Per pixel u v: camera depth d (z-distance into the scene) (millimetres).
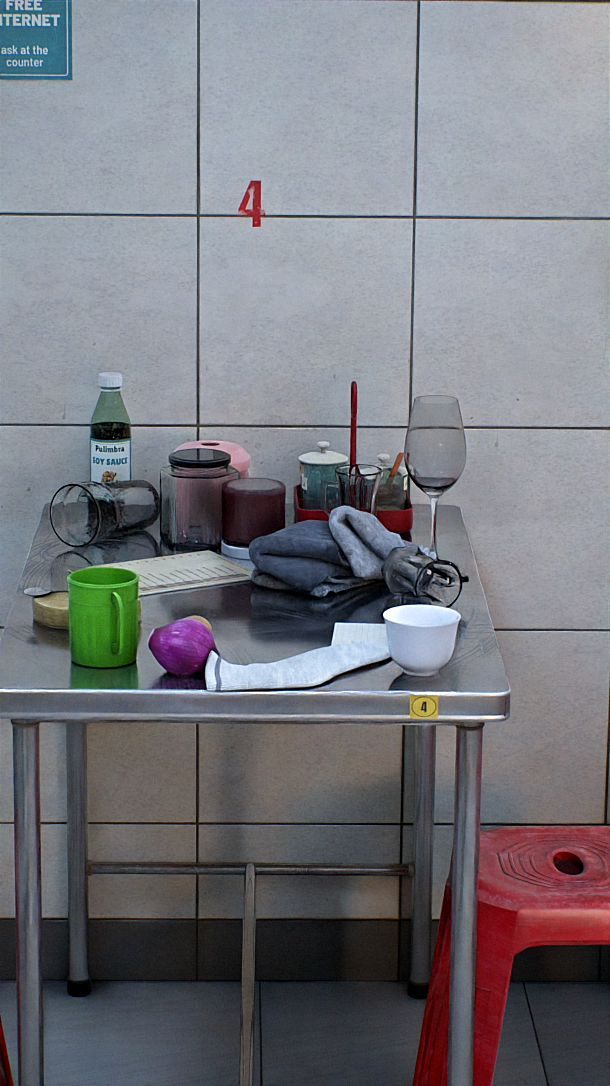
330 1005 4184
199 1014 4148
